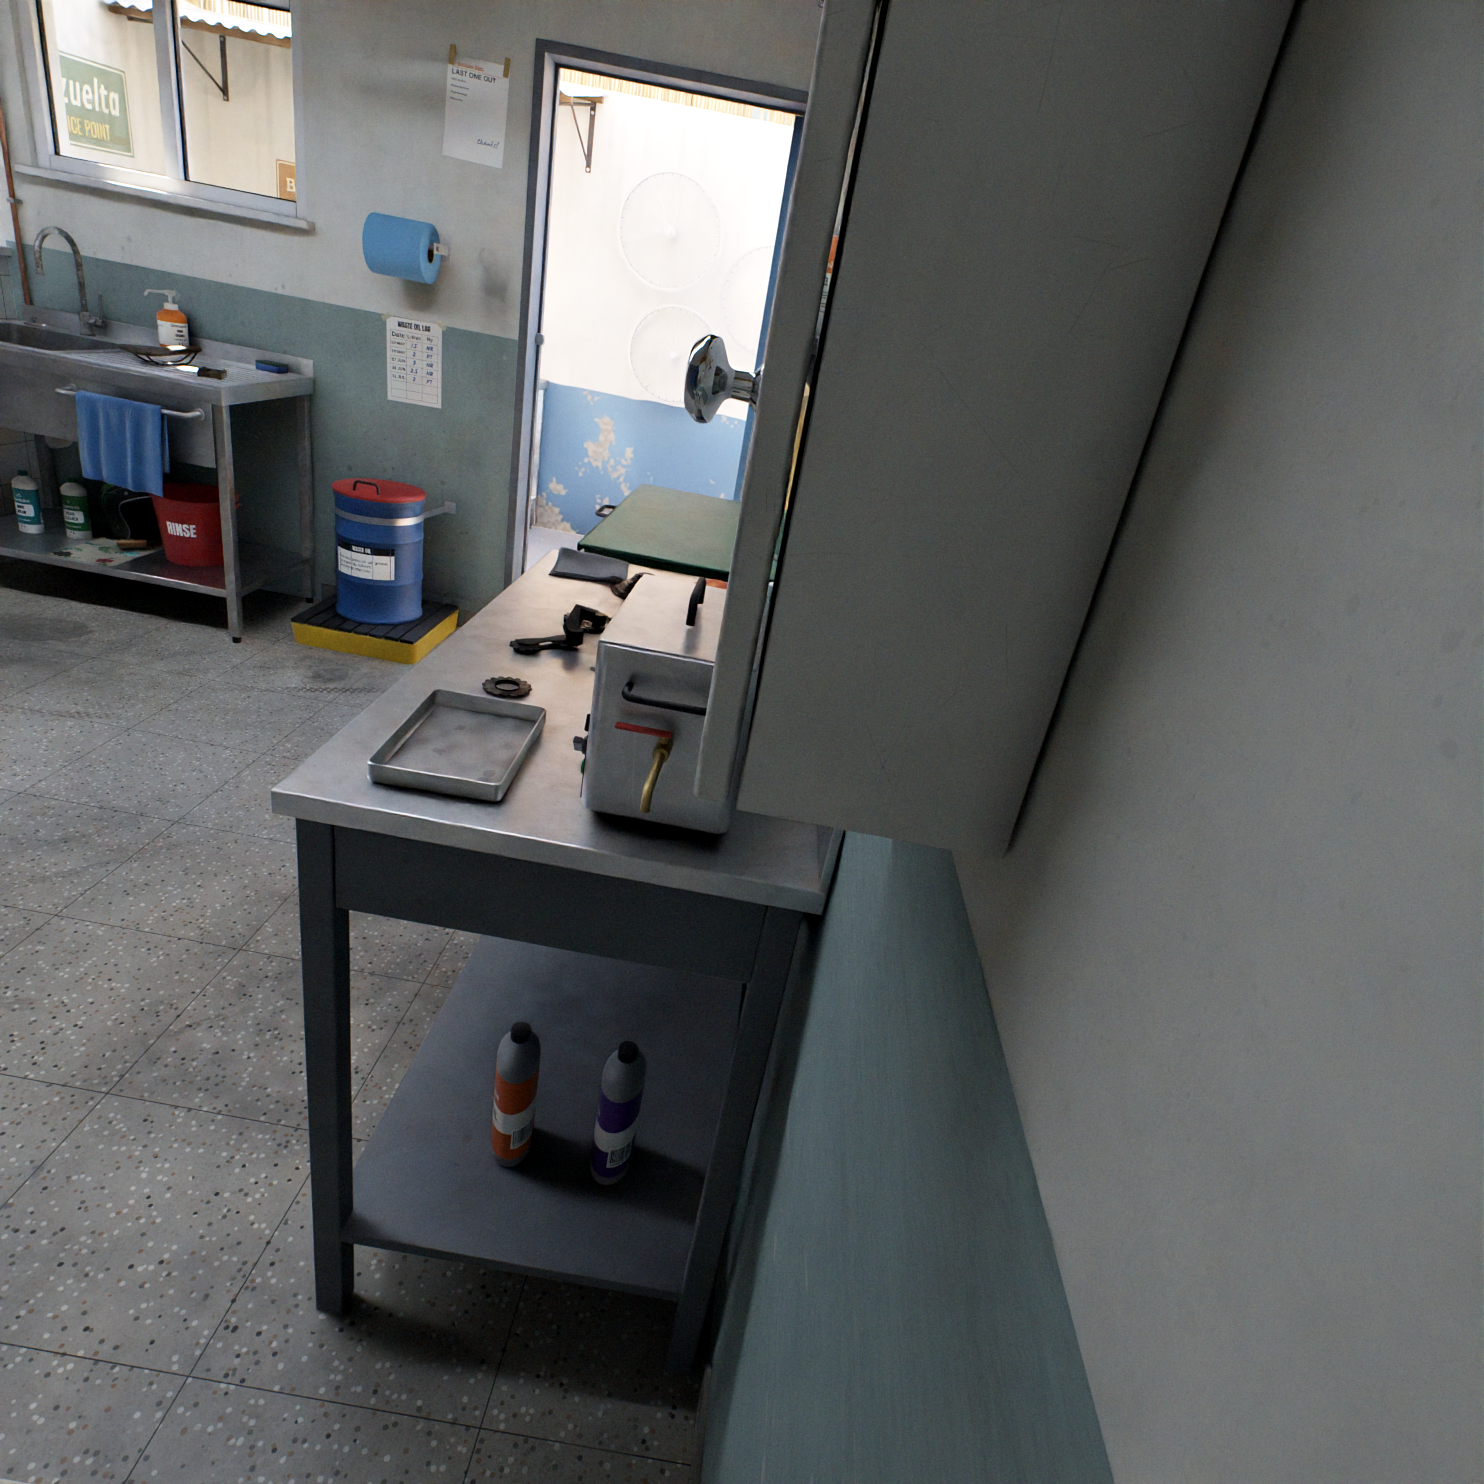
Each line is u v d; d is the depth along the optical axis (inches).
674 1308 55.52
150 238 130.78
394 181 125.74
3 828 85.12
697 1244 47.43
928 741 14.74
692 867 37.59
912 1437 14.94
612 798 38.79
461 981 67.69
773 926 38.88
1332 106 9.62
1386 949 6.66
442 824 37.43
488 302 131.17
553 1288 55.35
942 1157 16.15
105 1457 44.18
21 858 81.83
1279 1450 6.78
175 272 132.39
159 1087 63.19
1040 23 10.86
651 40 117.26
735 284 195.58
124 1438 44.99
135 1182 56.80
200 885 82.77
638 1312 54.93
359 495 127.59
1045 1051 12.54
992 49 11.00
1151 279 11.87
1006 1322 12.08
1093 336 12.18
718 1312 52.11
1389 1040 6.47
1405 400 7.59
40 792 91.07
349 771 39.66
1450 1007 6.00
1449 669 6.56
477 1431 47.87
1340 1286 6.49
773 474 13.24
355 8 118.02
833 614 13.98
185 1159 58.75
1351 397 8.34
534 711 46.79
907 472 13.06
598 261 195.56
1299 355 9.36
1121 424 12.61
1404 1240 6.02
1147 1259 9.04
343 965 42.46
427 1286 54.16
